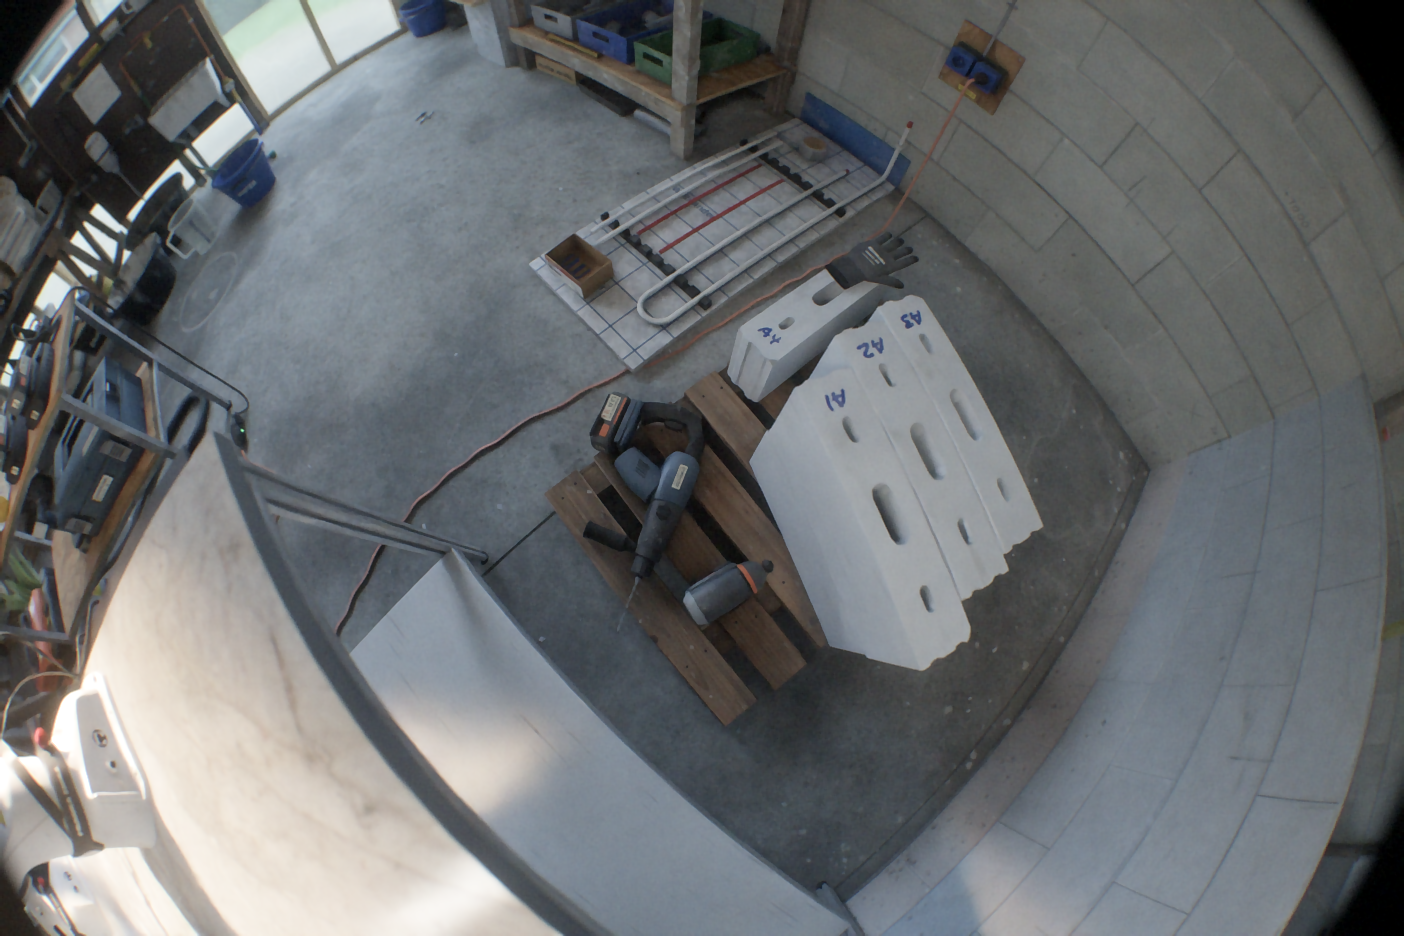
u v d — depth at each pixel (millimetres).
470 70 1608
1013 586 1133
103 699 219
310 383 1193
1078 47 573
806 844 959
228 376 1192
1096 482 1222
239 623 276
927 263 1376
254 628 276
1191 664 598
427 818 255
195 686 256
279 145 1518
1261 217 424
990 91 849
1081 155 814
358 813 249
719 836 767
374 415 1176
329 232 1342
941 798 989
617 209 1331
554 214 1357
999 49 752
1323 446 414
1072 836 569
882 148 1352
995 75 791
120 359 1201
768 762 1013
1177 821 373
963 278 1373
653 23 1273
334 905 221
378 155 1449
